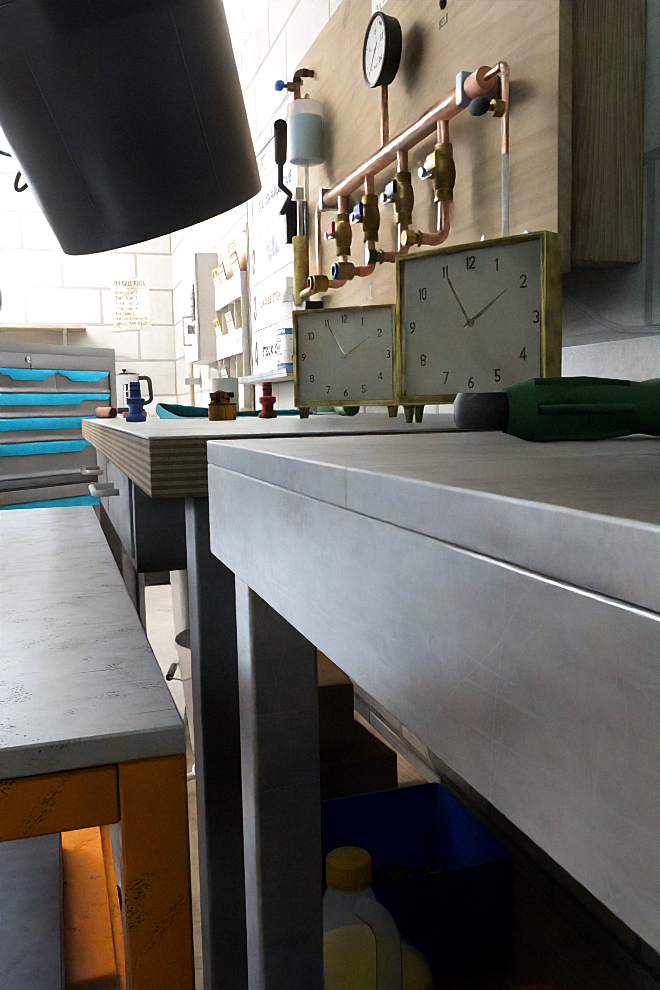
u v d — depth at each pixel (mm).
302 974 459
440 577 181
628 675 122
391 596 208
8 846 1190
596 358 1126
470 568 167
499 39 1053
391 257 1267
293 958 456
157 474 547
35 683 521
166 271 4921
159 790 447
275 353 2679
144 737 442
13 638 626
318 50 1731
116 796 442
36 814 430
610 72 991
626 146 1006
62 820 435
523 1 998
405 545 198
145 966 453
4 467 2124
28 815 429
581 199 994
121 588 795
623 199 1011
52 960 940
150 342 4929
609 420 363
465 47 1138
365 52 1352
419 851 1330
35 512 1413
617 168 1005
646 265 1024
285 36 2449
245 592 437
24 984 902
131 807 443
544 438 366
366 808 1297
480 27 1097
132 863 446
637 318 1043
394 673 209
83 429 1838
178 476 551
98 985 1050
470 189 1145
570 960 1132
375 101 1452
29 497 2106
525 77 1002
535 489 164
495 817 1461
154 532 1054
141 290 4886
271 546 325
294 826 449
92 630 645
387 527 209
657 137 993
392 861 1317
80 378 2312
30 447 2180
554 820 142
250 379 2667
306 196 1861
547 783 144
